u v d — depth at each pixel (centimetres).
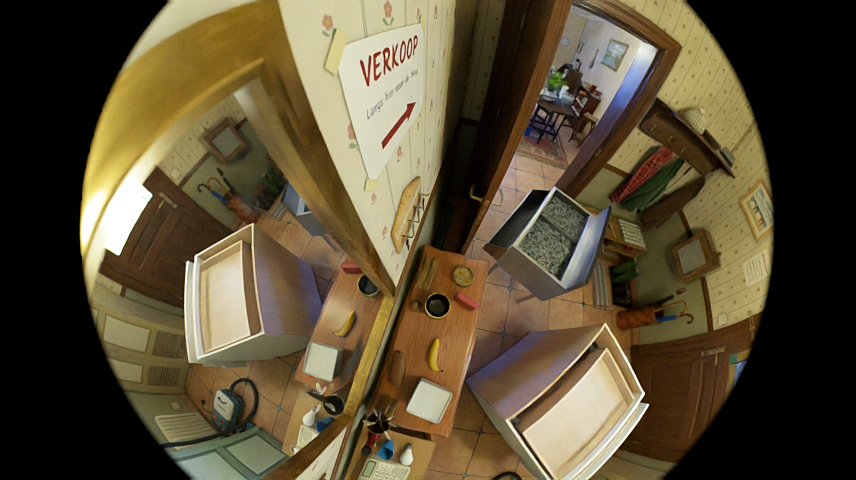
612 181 141.5
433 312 88.9
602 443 43.8
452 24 45.5
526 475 81.2
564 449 53.0
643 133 94.0
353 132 22.2
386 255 51.6
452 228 208.4
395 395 69.9
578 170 155.7
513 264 123.6
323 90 14.9
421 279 98.6
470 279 98.6
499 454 96.9
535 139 308.6
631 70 77.2
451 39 50.5
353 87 18.5
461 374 75.6
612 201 151.1
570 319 157.7
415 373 75.6
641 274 156.6
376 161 30.6
